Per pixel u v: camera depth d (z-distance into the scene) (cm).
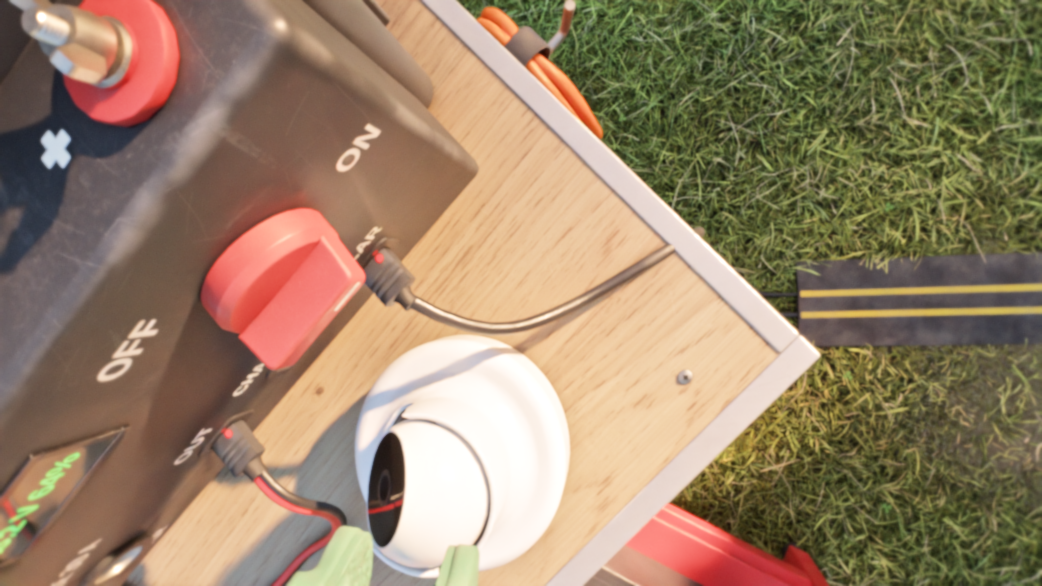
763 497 95.9
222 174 12.2
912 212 90.1
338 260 15.4
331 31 16.4
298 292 15.7
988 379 88.4
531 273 28.4
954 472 89.5
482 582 29.4
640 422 27.5
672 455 27.2
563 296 28.1
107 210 11.5
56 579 22.2
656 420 27.3
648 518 27.4
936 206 89.2
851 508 93.0
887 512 89.4
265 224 14.7
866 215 91.5
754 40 92.8
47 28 9.6
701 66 96.3
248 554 32.3
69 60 9.2
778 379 26.0
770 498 95.2
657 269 27.1
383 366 30.3
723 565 83.1
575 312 28.0
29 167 11.9
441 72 29.2
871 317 90.6
